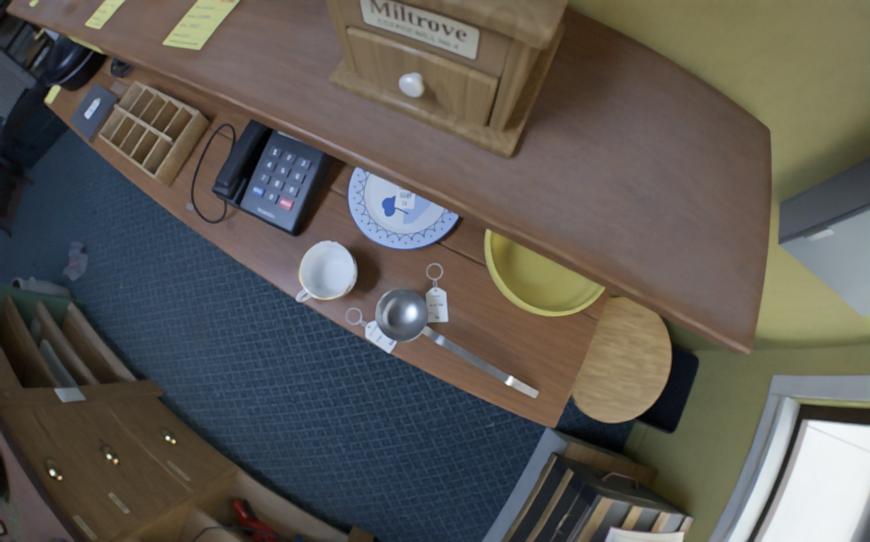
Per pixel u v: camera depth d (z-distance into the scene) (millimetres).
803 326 536
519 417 1300
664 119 262
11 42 1411
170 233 1537
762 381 724
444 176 247
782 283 477
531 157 251
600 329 812
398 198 606
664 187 244
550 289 545
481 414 1308
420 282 573
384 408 1319
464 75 200
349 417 1307
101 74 749
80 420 733
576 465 898
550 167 248
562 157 251
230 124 668
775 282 489
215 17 305
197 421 1278
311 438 1277
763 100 256
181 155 631
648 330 806
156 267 1486
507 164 249
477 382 526
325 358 1378
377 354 1384
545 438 1233
